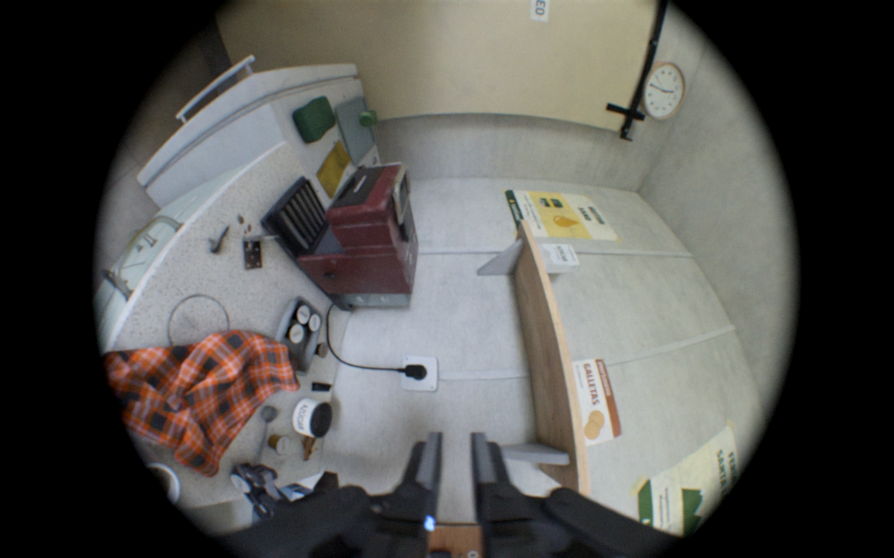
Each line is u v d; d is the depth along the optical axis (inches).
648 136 27.18
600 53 17.17
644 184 36.12
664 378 15.19
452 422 15.86
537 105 26.49
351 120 21.75
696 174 21.57
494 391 17.32
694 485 6.92
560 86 23.19
